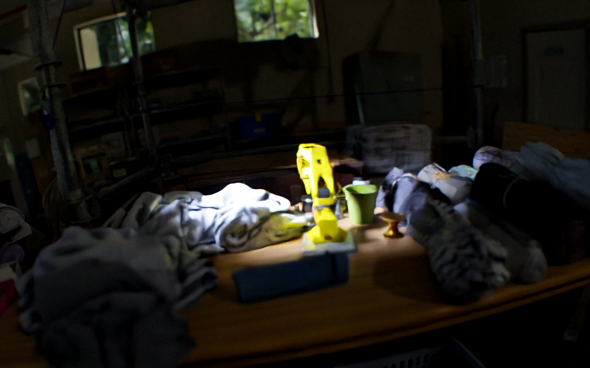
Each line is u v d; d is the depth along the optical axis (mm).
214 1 3548
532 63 2510
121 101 3594
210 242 960
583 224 569
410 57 3584
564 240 579
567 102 2230
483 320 1601
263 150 2164
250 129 3842
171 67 3496
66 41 3527
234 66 3947
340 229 907
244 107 4190
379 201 1127
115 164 2329
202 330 607
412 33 3857
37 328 597
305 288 680
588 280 646
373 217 1009
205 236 1039
